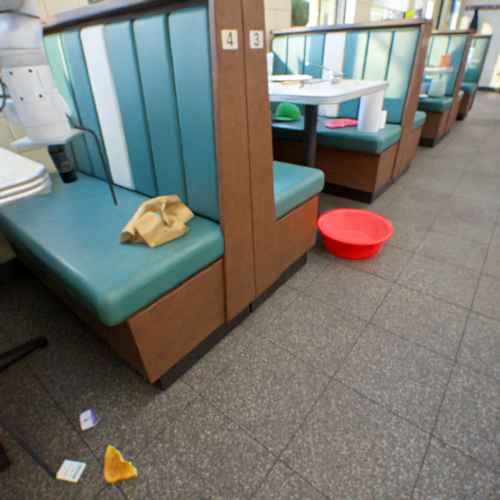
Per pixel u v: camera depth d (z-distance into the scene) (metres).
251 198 0.970
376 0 3.492
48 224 0.993
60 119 0.682
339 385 0.979
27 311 1.325
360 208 2.041
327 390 0.967
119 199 1.142
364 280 1.415
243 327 1.205
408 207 2.029
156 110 0.909
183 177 0.963
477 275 1.410
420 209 1.999
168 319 0.866
